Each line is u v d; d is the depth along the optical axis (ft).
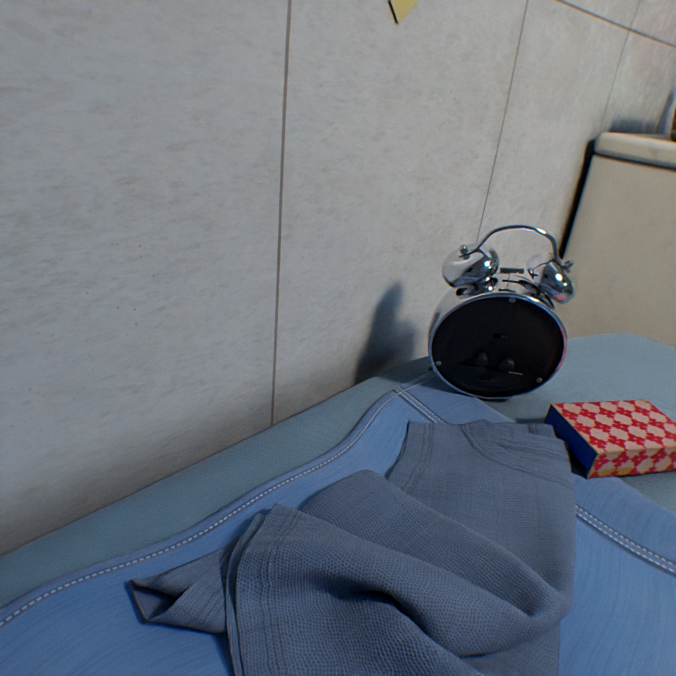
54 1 0.738
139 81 0.867
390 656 0.777
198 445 1.307
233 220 1.116
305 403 1.563
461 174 1.685
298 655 0.806
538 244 2.368
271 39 1.012
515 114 1.782
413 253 1.665
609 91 2.296
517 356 1.460
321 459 1.255
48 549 0.966
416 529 1.023
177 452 1.265
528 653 0.849
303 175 1.208
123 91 0.855
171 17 0.861
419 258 1.702
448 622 0.803
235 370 1.296
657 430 1.342
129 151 0.903
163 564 0.954
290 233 1.249
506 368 1.459
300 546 0.892
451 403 1.528
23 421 0.953
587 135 2.300
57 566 0.935
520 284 1.382
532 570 0.910
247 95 1.025
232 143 1.043
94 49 0.798
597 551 1.070
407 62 1.307
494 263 1.384
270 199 1.166
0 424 0.923
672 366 1.896
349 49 1.160
